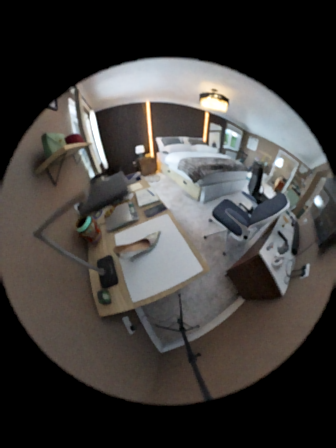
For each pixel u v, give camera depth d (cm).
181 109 130.4
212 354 25.0
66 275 24.8
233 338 30.6
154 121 149.5
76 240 42.5
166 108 121.5
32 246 10.5
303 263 24.6
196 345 43.6
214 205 178.6
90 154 61.0
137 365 17.1
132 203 67.0
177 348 47.9
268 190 255.8
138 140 181.1
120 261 45.5
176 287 39.2
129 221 57.9
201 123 181.6
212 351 28.2
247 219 95.3
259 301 49.2
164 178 242.6
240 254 120.4
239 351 15.8
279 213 41.3
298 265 30.5
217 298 91.0
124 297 35.9
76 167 51.9
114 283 38.2
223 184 166.8
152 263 45.2
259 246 64.5
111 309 31.7
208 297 93.0
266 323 21.4
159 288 38.6
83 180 67.0
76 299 23.3
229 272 89.3
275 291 34.9
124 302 34.6
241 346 18.8
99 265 42.7
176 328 73.9
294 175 127.7
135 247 45.3
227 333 40.3
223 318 65.8
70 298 20.3
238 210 102.5
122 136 153.0
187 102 107.9
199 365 18.6
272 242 49.2
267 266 42.9
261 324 24.3
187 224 152.8
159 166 258.3
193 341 51.7
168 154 176.4
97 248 49.9
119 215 60.0
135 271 42.9
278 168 268.2
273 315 22.0
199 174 134.6
